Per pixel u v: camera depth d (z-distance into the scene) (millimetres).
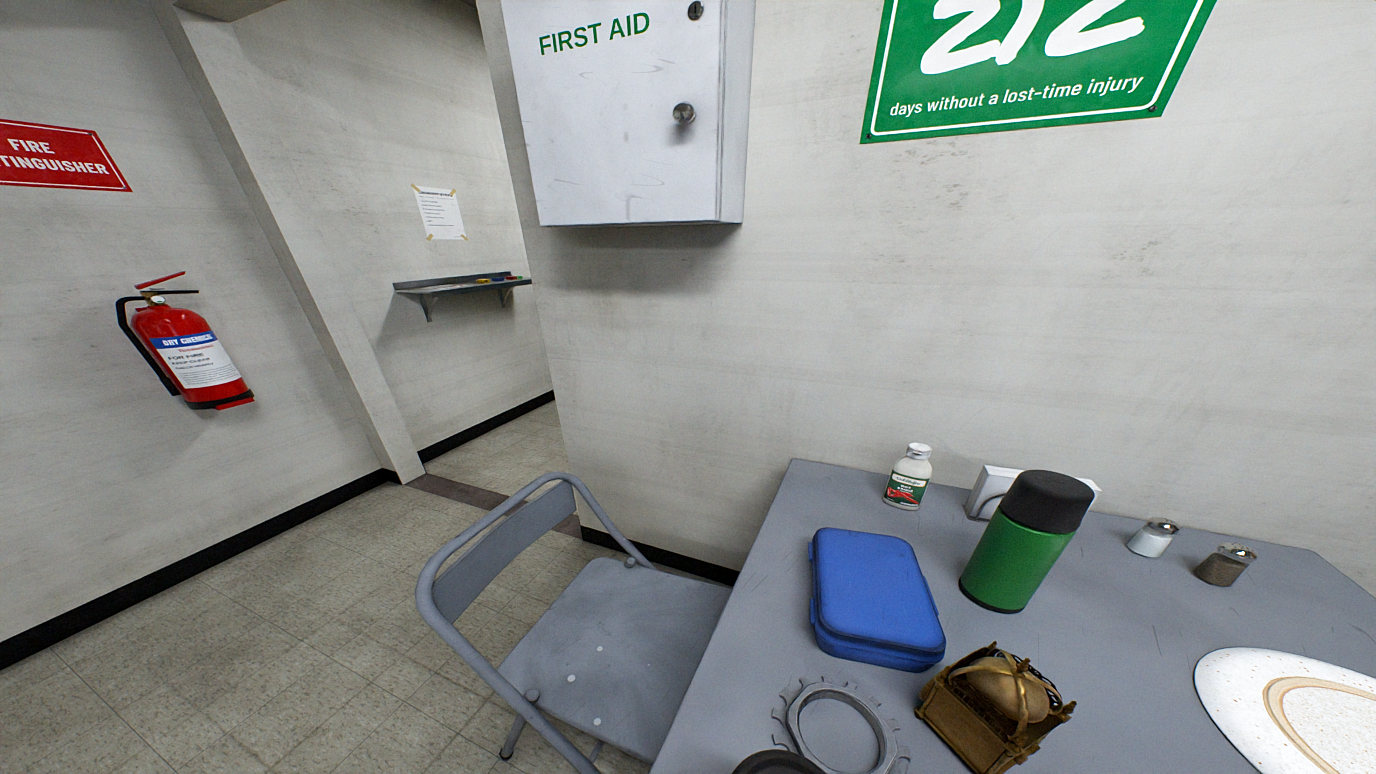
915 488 760
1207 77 523
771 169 758
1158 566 651
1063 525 484
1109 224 622
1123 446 755
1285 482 689
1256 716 437
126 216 1183
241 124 1276
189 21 1147
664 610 864
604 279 1008
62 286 1115
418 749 956
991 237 683
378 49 1634
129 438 1274
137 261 1217
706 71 602
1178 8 506
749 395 1008
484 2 809
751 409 1025
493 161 2187
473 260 2203
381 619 1287
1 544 1114
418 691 1079
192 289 1326
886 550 609
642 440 1224
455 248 2098
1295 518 708
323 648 1198
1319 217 543
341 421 1795
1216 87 524
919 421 877
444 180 1976
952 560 670
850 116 678
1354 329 578
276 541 1633
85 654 1193
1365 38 469
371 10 1588
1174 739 430
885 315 803
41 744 978
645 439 1218
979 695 377
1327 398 622
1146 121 560
